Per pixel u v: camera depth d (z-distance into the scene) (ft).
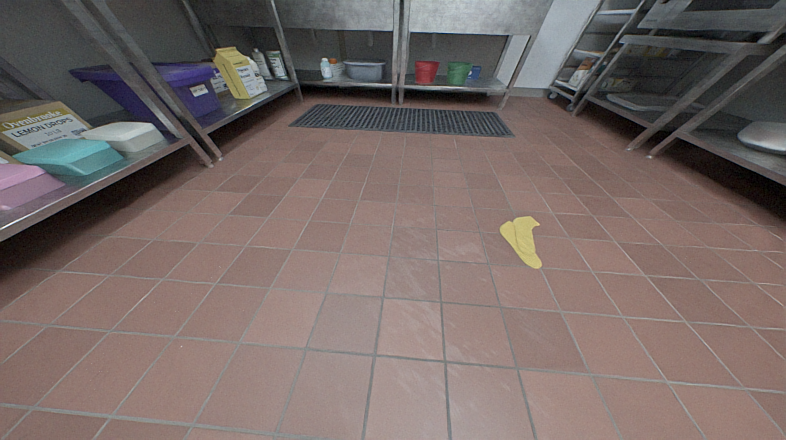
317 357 1.599
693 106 4.694
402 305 1.905
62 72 3.264
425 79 6.026
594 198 3.156
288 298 1.929
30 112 2.438
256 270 2.134
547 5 4.420
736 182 3.579
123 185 3.132
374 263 2.227
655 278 2.170
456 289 2.031
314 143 4.325
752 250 2.477
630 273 2.207
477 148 4.324
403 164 3.775
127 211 2.725
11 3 2.799
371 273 2.139
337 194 3.087
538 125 5.392
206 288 1.982
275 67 6.090
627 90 6.068
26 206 1.919
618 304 1.958
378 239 2.472
